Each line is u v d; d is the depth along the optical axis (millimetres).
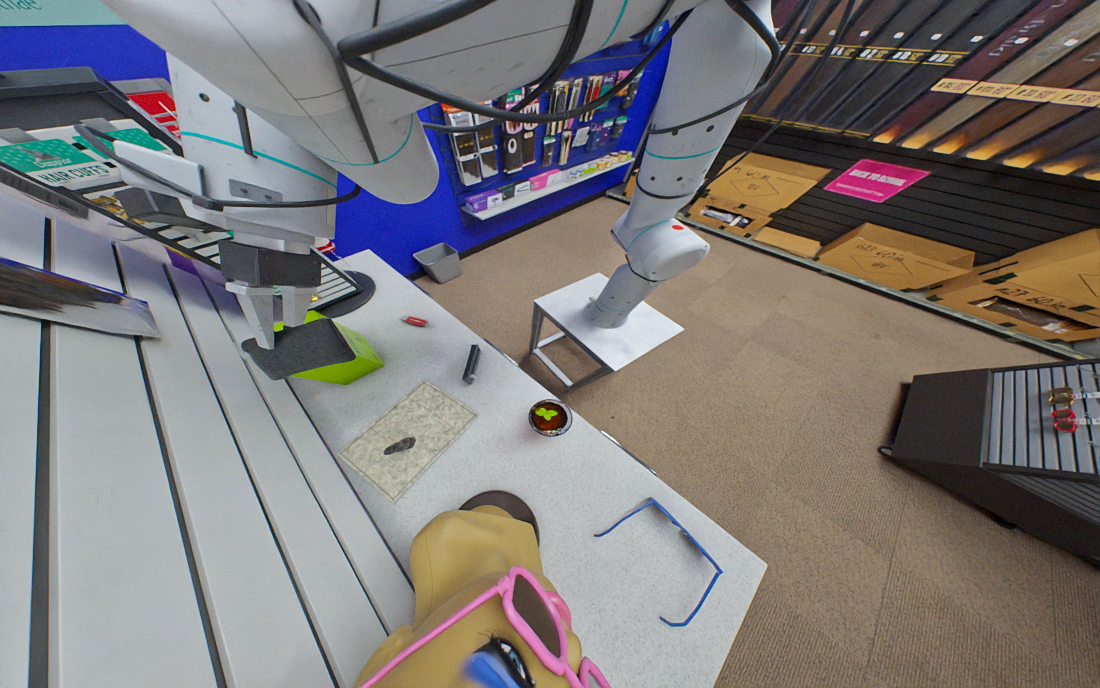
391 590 322
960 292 1612
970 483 987
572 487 446
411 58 117
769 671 818
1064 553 1000
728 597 364
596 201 2769
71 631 152
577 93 1482
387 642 160
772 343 1615
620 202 2759
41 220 407
